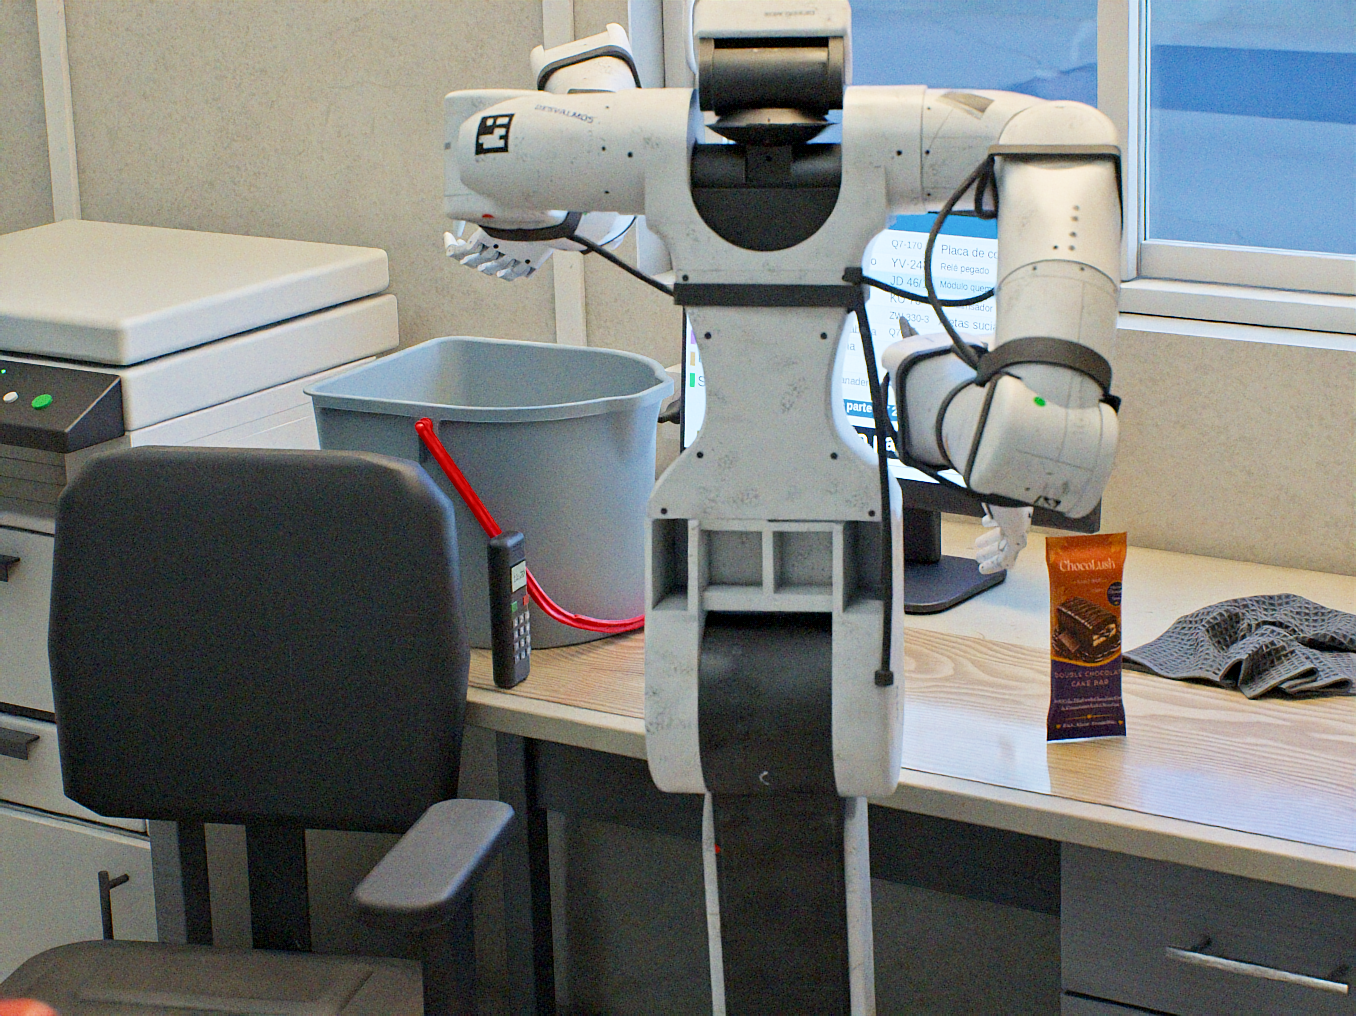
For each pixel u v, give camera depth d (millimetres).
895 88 2540
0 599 3869
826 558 2615
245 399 3836
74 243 4141
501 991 4336
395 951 4218
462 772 4285
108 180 4387
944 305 2539
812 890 2670
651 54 3899
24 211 4491
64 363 3722
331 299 3954
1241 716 3054
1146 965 2866
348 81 4112
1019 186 2444
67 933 3912
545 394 3537
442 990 2858
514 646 3191
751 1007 2731
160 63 4284
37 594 3831
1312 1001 2781
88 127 4385
